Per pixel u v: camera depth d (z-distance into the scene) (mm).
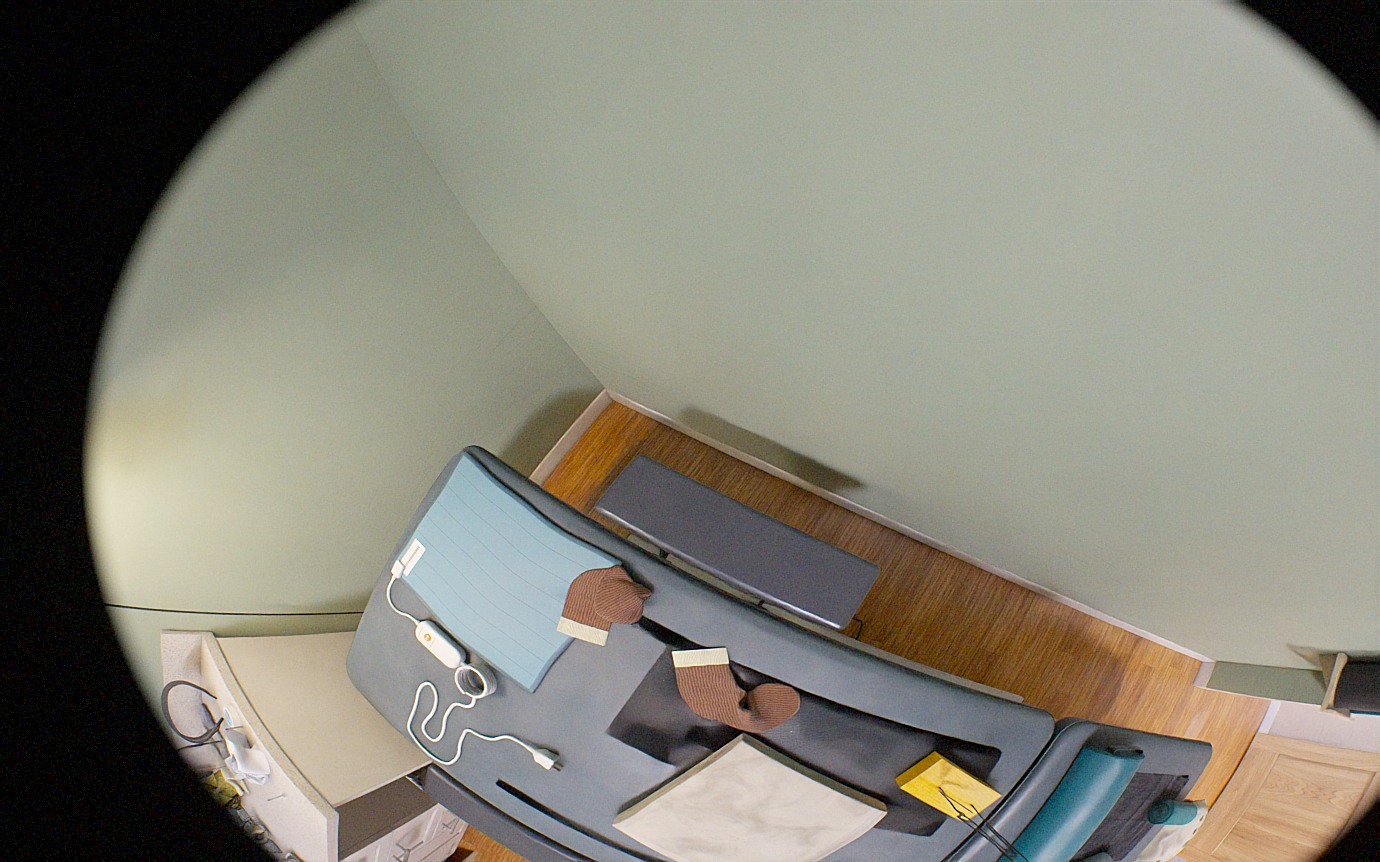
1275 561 302
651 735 423
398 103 161
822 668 478
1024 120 121
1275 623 423
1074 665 1021
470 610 459
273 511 322
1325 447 152
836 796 378
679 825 336
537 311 758
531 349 817
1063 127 113
